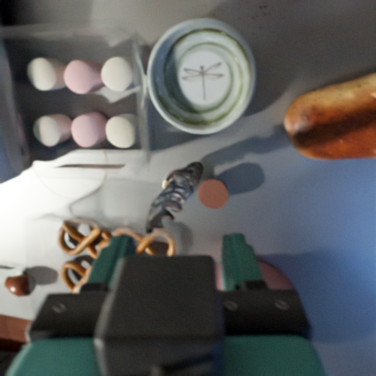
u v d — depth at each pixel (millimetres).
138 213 374
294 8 278
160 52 294
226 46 289
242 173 333
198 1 292
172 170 348
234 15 290
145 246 367
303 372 94
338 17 273
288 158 318
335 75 287
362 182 310
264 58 295
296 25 282
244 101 289
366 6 267
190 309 88
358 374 378
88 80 302
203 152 335
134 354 82
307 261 348
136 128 315
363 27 272
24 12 330
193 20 276
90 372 95
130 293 94
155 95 305
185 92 312
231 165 333
